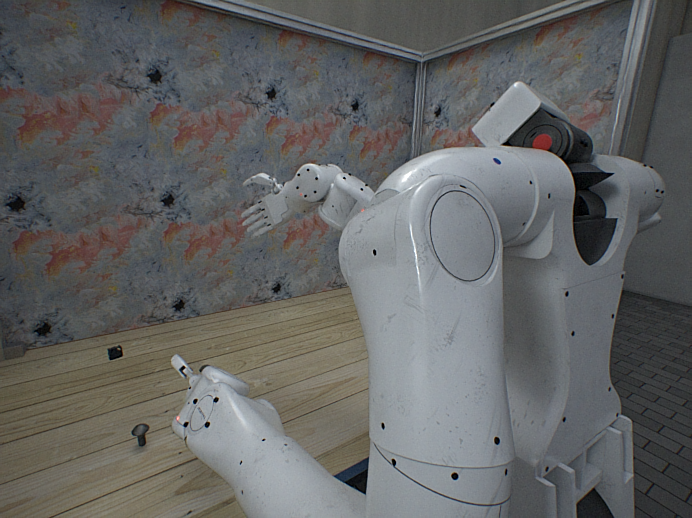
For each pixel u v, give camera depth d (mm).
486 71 1364
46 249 1018
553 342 370
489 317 226
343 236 300
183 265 1240
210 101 1171
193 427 426
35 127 947
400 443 201
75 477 626
